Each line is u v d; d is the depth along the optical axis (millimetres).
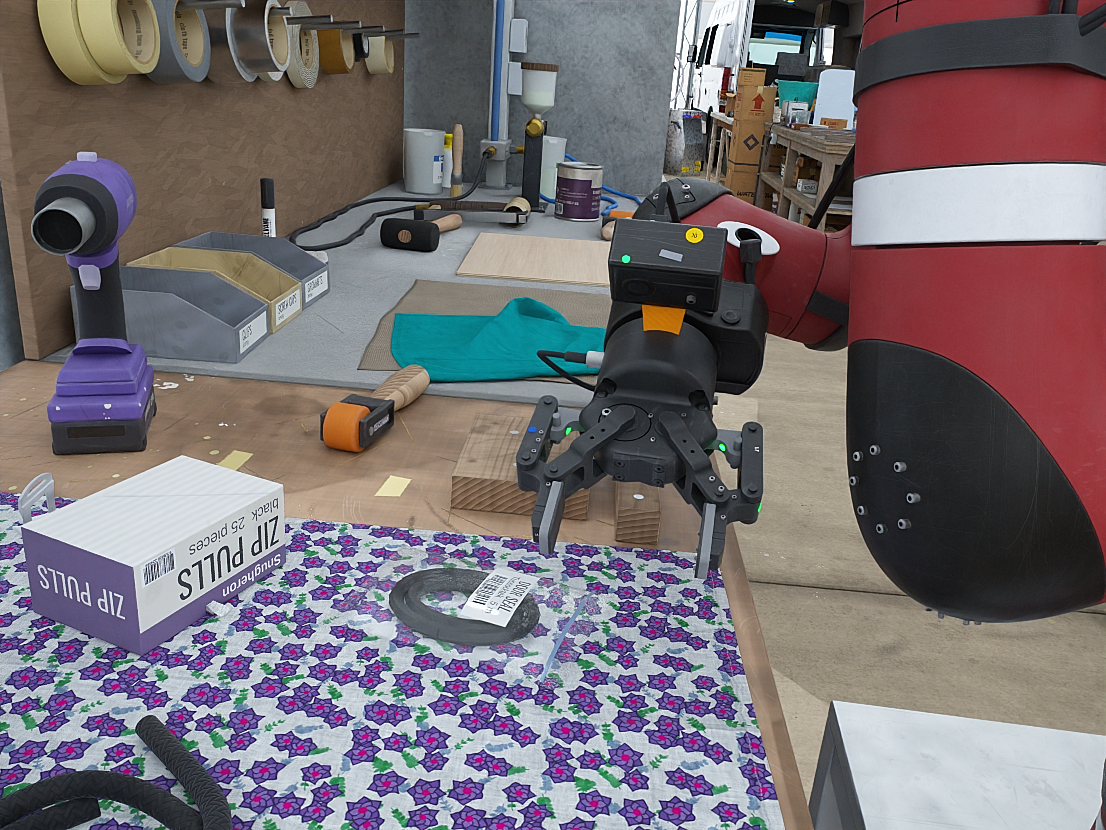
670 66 2620
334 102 1965
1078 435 378
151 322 1014
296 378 997
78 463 763
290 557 642
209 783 418
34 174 954
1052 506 380
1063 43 347
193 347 1023
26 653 524
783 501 2907
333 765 458
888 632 2244
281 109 1653
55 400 764
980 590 403
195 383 960
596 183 2146
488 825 428
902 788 686
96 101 1057
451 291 1414
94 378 775
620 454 535
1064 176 364
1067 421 377
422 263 1601
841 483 3072
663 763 476
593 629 586
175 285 1114
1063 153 363
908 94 381
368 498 740
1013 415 376
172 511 567
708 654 569
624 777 465
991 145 364
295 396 945
